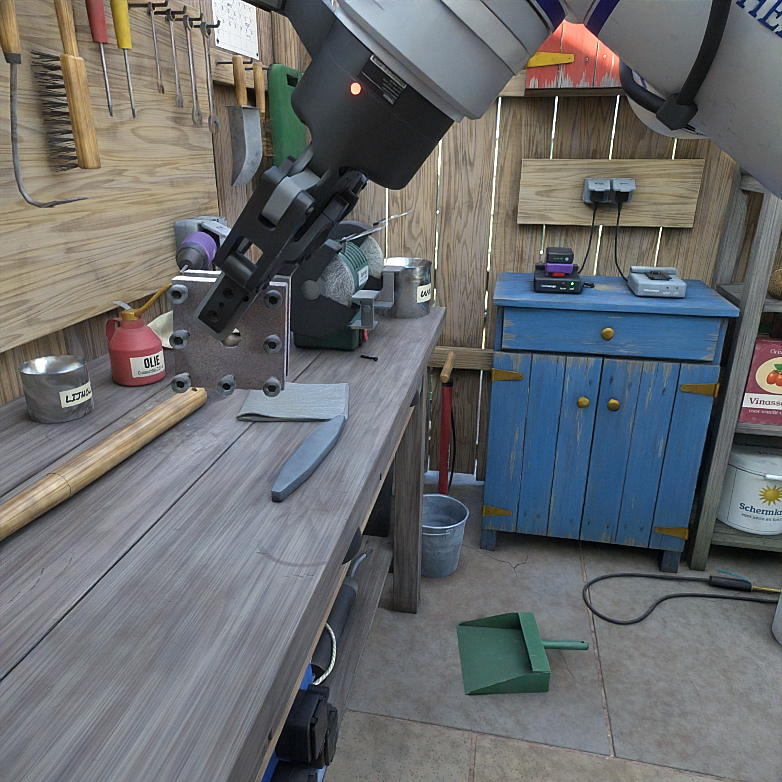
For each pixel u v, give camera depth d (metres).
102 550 0.645
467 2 0.272
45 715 0.463
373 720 1.514
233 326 0.356
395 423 0.968
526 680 1.580
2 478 0.781
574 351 1.839
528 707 1.554
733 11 0.251
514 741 1.471
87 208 1.140
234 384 0.376
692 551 2.045
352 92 0.301
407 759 1.422
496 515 2.068
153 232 1.349
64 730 0.451
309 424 0.936
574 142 2.057
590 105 2.013
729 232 1.966
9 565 0.622
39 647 0.523
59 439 0.883
